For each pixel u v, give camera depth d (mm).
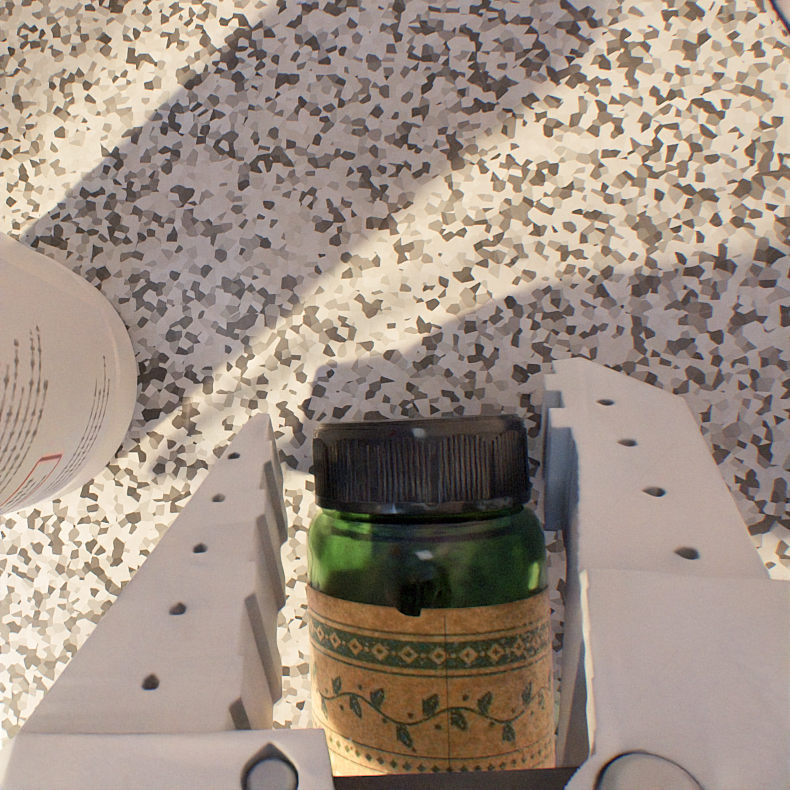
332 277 120
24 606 129
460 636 82
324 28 121
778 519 104
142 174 127
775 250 105
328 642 93
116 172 128
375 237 118
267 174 122
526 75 114
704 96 108
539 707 85
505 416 88
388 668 85
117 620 77
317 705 96
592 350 111
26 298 75
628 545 66
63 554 128
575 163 112
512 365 113
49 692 70
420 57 118
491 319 114
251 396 122
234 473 97
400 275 117
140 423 126
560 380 96
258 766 51
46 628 128
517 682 83
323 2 121
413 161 118
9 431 71
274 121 123
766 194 106
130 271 127
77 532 127
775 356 105
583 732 61
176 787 51
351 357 119
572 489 85
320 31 121
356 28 120
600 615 50
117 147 128
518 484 88
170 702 65
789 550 104
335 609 91
